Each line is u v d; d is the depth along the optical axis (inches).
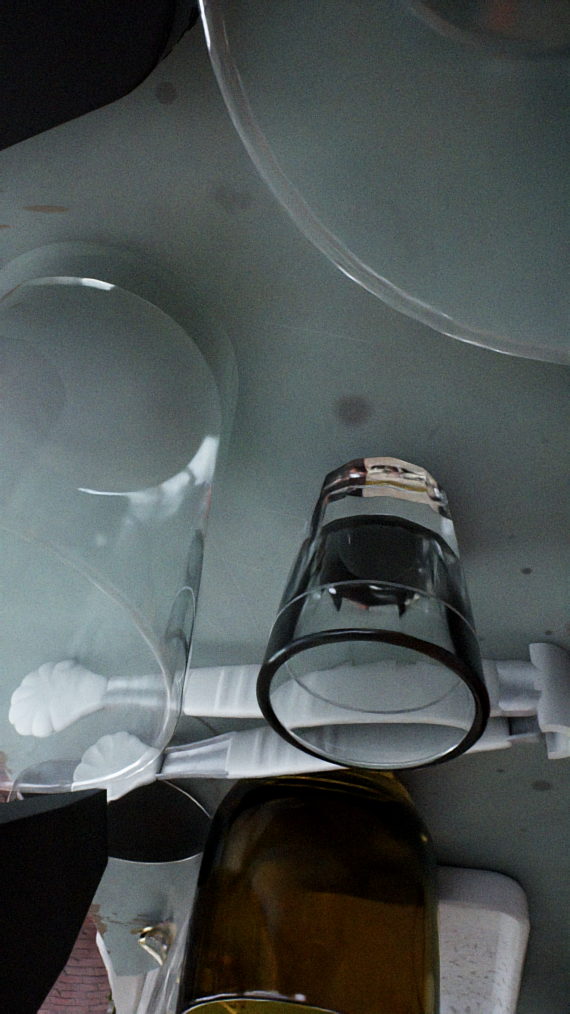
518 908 12.50
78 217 7.31
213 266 7.37
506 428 7.88
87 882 4.01
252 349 7.84
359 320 7.45
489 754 11.11
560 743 9.03
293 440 8.42
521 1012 16.05
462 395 7.74
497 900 12.48
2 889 3.24
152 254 7.41
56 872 3.63
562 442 7.87
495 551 8.86
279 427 8.35
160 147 6.79
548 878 12.81
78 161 6.99
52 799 3.85
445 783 11.71
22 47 4.50
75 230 7.39
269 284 7.39
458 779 11.59
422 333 7.42
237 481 8.89
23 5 4.36
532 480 8.20
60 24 4.41
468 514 8.61
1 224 7.49
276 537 9.31
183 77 6.42
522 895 12.72
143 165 6.91
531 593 9.15
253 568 9.68
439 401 7.83
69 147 6.93
